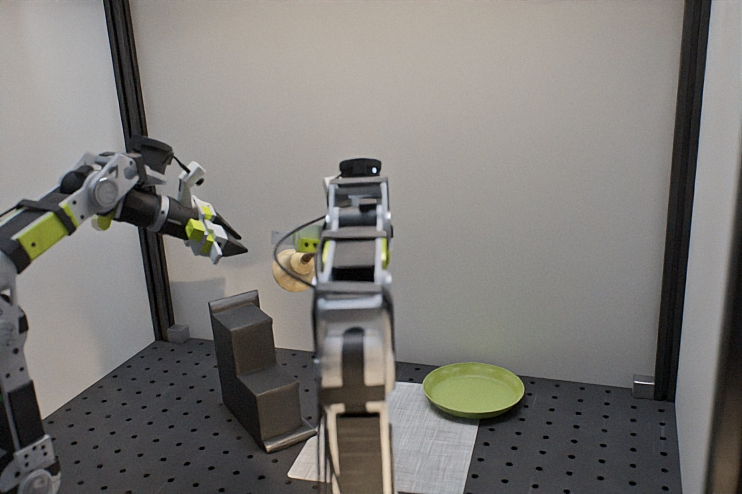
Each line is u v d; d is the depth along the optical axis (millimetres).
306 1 1486
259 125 1609
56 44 1478
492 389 1521
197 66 1615
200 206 1173
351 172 1029
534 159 1432
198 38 1593
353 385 742
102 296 1654
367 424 792
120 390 1618
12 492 968
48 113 1469
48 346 1507
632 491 1194
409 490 1222
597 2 1308
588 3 1314
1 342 919
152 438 1415
